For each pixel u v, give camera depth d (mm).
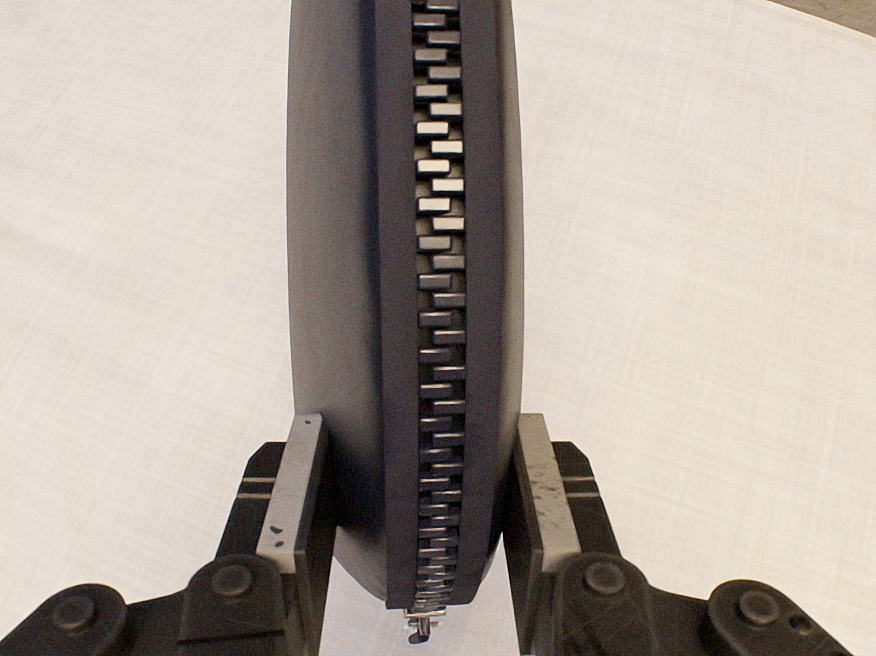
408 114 82
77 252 314
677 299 305
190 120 345
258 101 350
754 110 350
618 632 78
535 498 101
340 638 249
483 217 84
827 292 307
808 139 343
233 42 367
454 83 83
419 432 94
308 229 117
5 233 319
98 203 325
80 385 288
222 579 82
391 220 83
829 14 443
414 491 93
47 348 295
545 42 367
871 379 290
